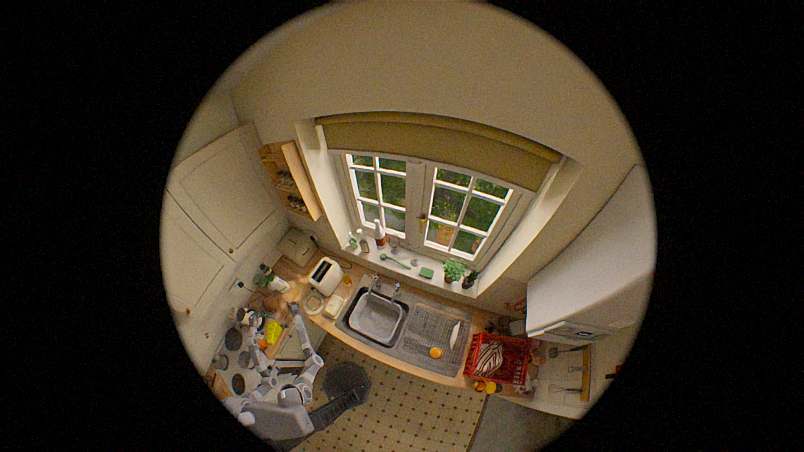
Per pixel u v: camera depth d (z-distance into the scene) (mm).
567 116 201
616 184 213
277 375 754
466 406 1148
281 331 901
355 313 1112
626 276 161
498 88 239
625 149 145
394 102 356
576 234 392
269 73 311
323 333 1502
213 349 584
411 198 863
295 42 218
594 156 218
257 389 419
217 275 558
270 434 191
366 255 1179
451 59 225
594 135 186
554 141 261
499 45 160
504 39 145
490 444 771
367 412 1107
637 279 129
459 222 867
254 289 1073
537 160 411
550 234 451
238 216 659
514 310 939
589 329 300
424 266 1131
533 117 250
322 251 1388
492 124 312
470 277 909
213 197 471
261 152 624
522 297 787
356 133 605
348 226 1230
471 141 475
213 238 514
